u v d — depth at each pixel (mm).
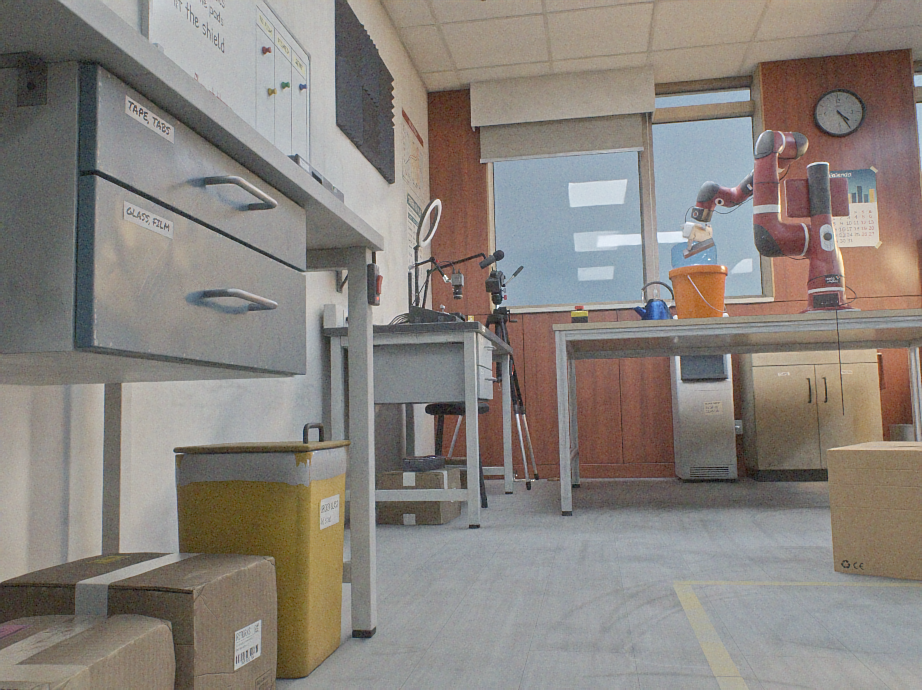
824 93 4915
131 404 1648
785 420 4401
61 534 1537
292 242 1194
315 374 2986
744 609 1637
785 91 4985
